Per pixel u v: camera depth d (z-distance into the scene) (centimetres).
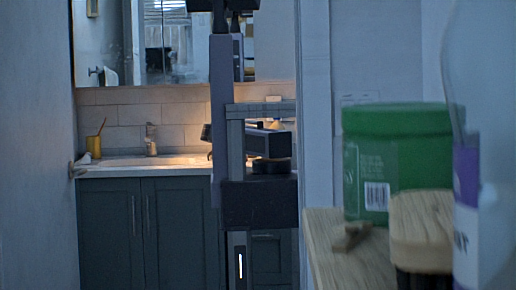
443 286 56.2
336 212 86.1
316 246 72.9
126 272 450.9
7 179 298.7
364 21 272.8
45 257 335.5
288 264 449.3
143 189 446.6
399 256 56.3
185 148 495.4
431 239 55.3
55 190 349.9
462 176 43.8
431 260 55.1
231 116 365.0
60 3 360.5
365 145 78.9
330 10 272.6
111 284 451.5
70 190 369.6
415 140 77.5
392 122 77.6
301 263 284.4
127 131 494.8
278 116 365.7
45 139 339.2
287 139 384.5
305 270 279.2
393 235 57.2
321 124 273.8
